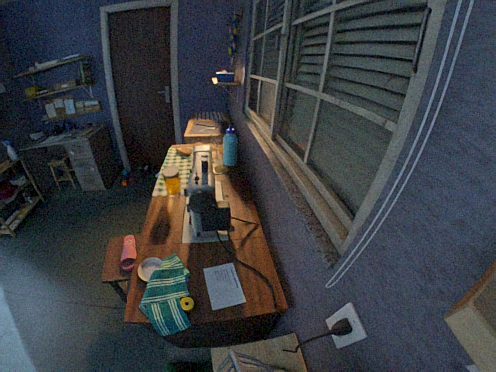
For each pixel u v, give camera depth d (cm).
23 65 116.9
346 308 28.6
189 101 205.8
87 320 83.8
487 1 5.8
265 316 52.2
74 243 131.6
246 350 45.0
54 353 59.2
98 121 182.3
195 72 187.4
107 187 198.9
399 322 17.5
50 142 144.0
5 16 80.4
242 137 131.9
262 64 84.3
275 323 72.9
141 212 178.4
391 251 21.2
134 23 139.9
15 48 102.7
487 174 9.3
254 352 44.5
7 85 109.7
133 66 167.9
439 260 13.9
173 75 183.0
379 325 20.9
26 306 73.5
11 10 80.1
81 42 131.0
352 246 29.8
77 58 126.6
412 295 16.6
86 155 163.7
